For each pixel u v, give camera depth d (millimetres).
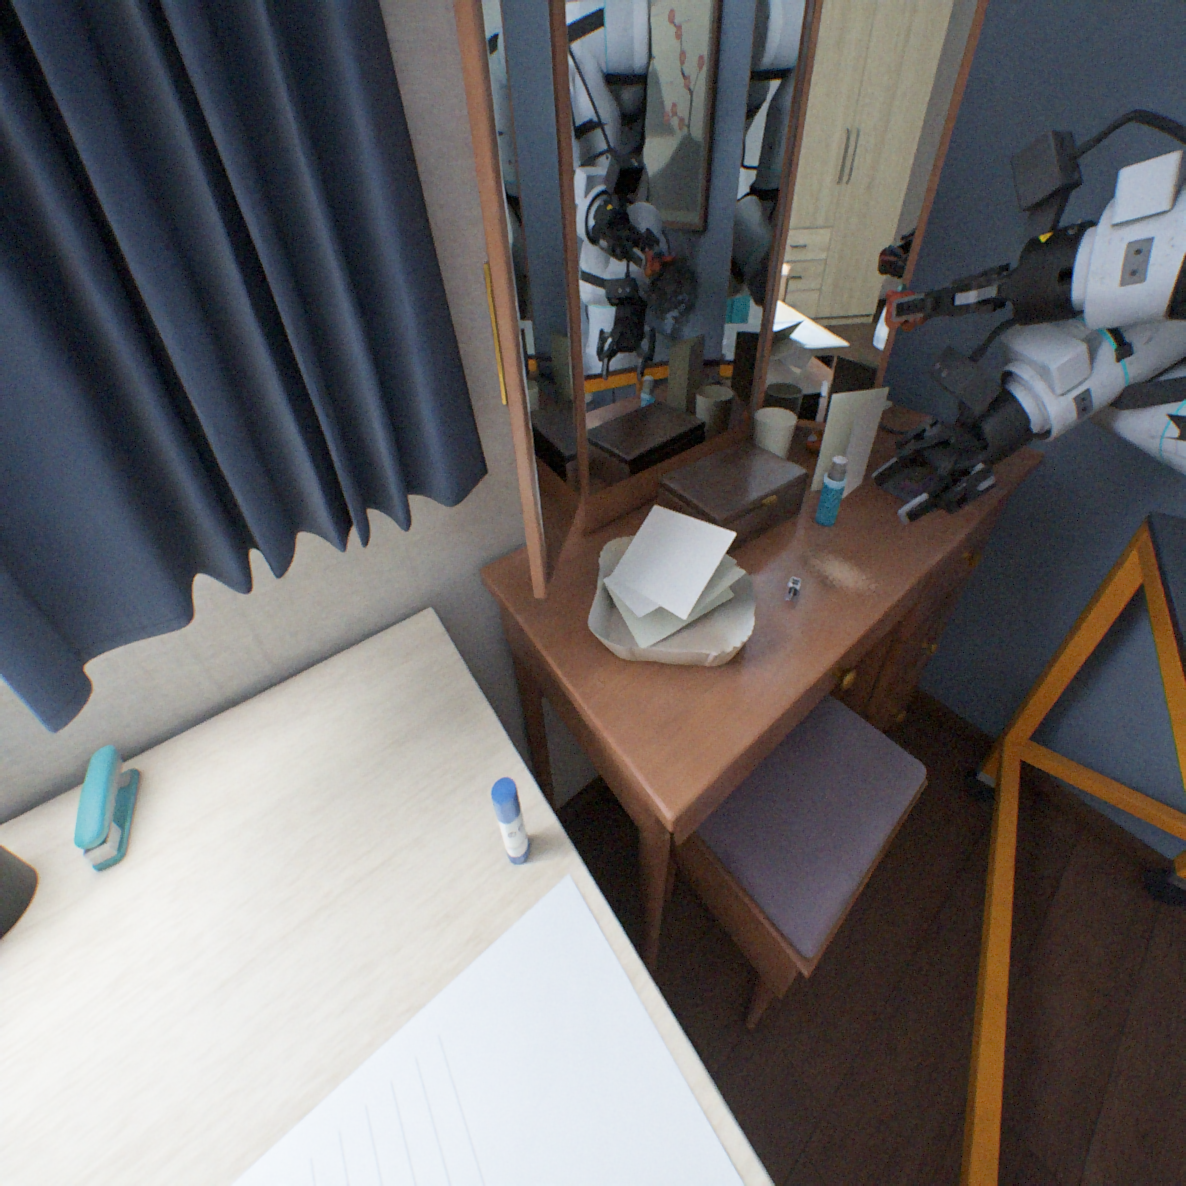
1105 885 1067
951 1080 854
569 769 1134
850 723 860
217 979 375
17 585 319
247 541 497
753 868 691
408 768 501
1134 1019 904
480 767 499
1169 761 992
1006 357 594
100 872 436
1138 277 410
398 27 427
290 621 581
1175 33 709
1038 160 447
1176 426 514
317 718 551
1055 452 978
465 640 768
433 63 453
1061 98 818
